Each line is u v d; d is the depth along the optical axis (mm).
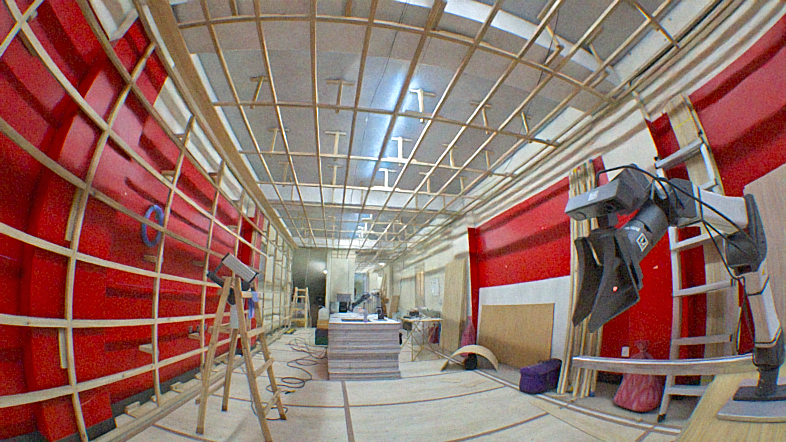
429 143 3570
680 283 1126
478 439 1460
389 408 2177
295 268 9577
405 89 2060
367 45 1625
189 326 2325
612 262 252
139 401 1213
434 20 1443
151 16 1057
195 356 2354
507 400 2110
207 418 1444
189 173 2362
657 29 979
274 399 1608
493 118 2971
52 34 375
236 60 2030
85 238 878
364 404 2269
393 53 1784
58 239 661
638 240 261
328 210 5285
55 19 345
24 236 405
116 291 1248
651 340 1406
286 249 8562
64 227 709
